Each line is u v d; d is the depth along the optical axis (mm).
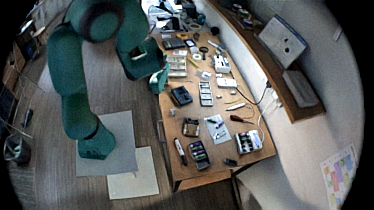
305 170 581
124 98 1813
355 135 305
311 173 539
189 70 1035
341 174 358
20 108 1604
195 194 1355
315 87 497
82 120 449
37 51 2322
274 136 824
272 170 851
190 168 725
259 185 993
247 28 644
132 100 1807
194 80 993
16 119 1504
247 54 961
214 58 1047
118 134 828
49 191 1163
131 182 1350
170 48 1125
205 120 855
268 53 571
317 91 490
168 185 1381
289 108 434
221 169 731
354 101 303
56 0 2823
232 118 858
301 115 425
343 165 355
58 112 1646
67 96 464
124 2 338
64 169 1323
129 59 610
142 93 1865
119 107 1748
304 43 432
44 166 1288
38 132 1474
